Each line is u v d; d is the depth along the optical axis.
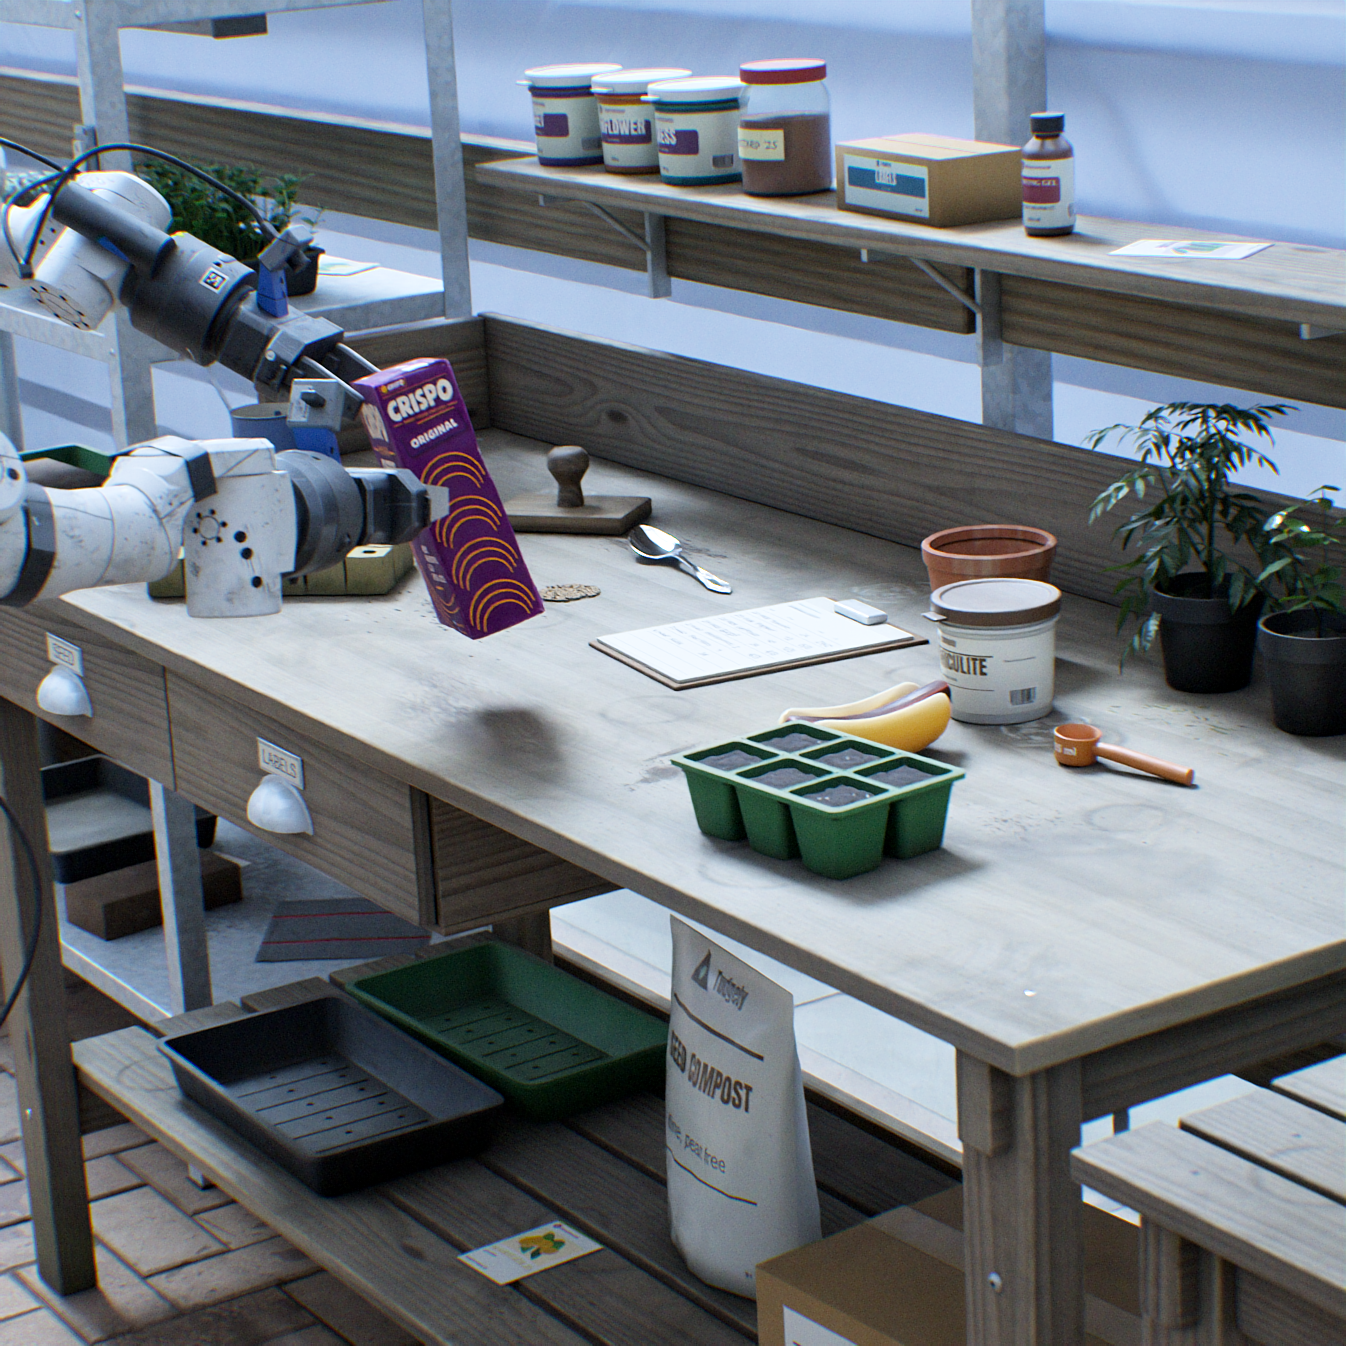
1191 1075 2.085
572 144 3.371
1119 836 2.284
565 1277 2.983
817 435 3.190
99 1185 3.848
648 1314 2.905
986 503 2.984
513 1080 3.286
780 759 2.311
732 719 2.599
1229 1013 2.092
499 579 2.540
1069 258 2.663
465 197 3.822
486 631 2.541
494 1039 3.529
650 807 2.399
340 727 2.635
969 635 2.528
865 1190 3.125
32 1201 3.591
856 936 2.125
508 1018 3.585
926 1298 2.540
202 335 2.615
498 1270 2.997
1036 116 2.755
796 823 2.241
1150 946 2.080
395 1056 3.419
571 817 2.386
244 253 3.945
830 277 3.241
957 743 2.508
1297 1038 2.132
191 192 3.721
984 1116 2.000
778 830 2.262
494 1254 3.027
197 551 2.234
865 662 2.734
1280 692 2.480
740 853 2.291
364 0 3.625
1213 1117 1.946
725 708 2.628
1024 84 2.990
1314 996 2.132
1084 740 2.426
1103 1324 2.484
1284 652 2.457
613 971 4.011
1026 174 2.767
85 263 2.625
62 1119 3.528
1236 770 2.410
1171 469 2.571
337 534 2.321
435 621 2.932
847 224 2.907
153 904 4.091
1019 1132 2.000
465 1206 3.138
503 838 2.646
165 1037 3.442
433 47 3.680
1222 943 2.079
